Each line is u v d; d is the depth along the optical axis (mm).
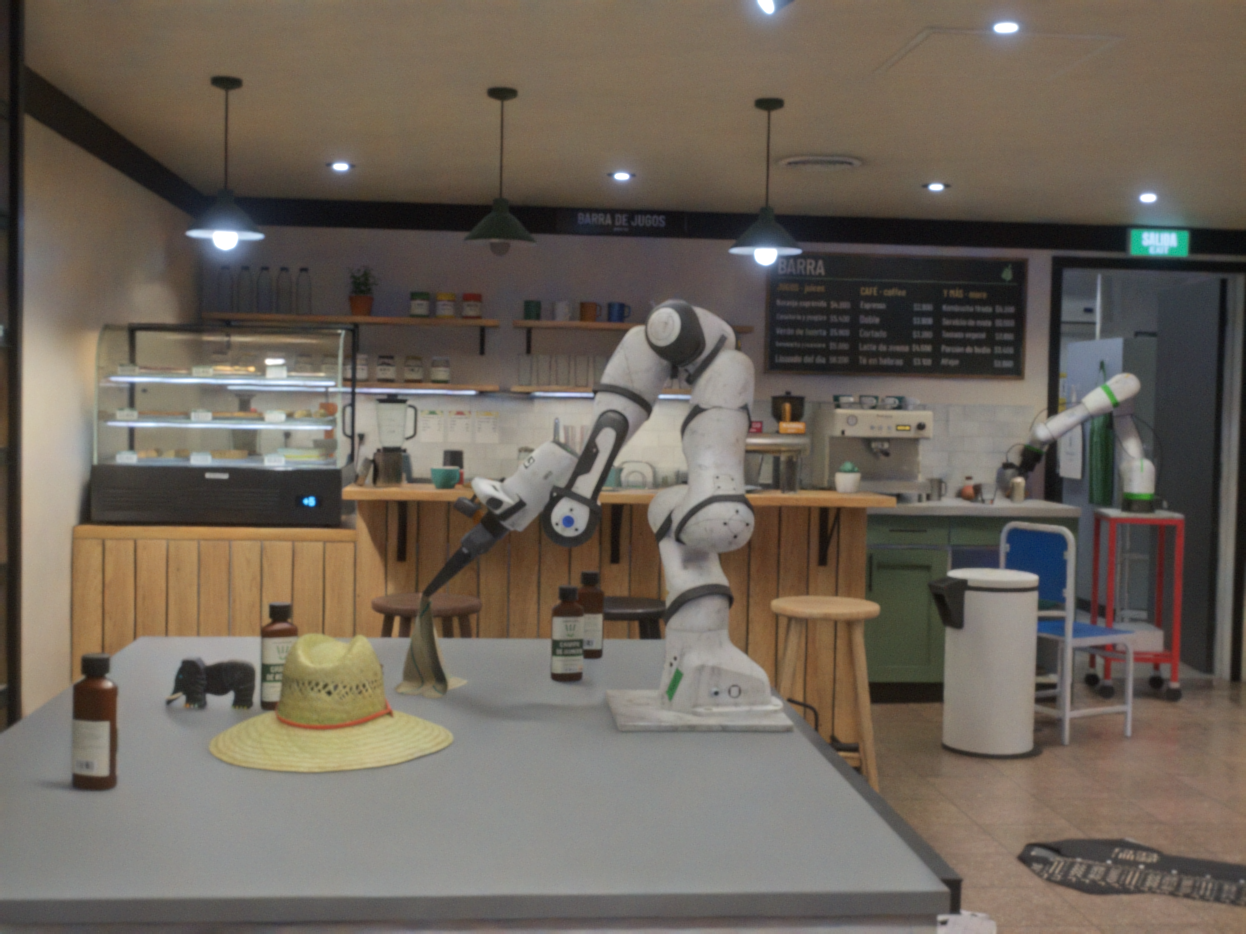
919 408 7406
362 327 7153
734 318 7313
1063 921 3987
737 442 2643
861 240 7341
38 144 4450
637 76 4268
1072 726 6446
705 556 2698
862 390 7385
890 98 4500
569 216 7206
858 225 7336
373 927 1691
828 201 6807
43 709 2615
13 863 1765
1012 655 5810
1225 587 7670
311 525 5104
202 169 6226
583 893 1702
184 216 6624
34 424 4457
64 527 4797
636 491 4880
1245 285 7528
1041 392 7468
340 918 1677
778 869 1802
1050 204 6754
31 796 2056
